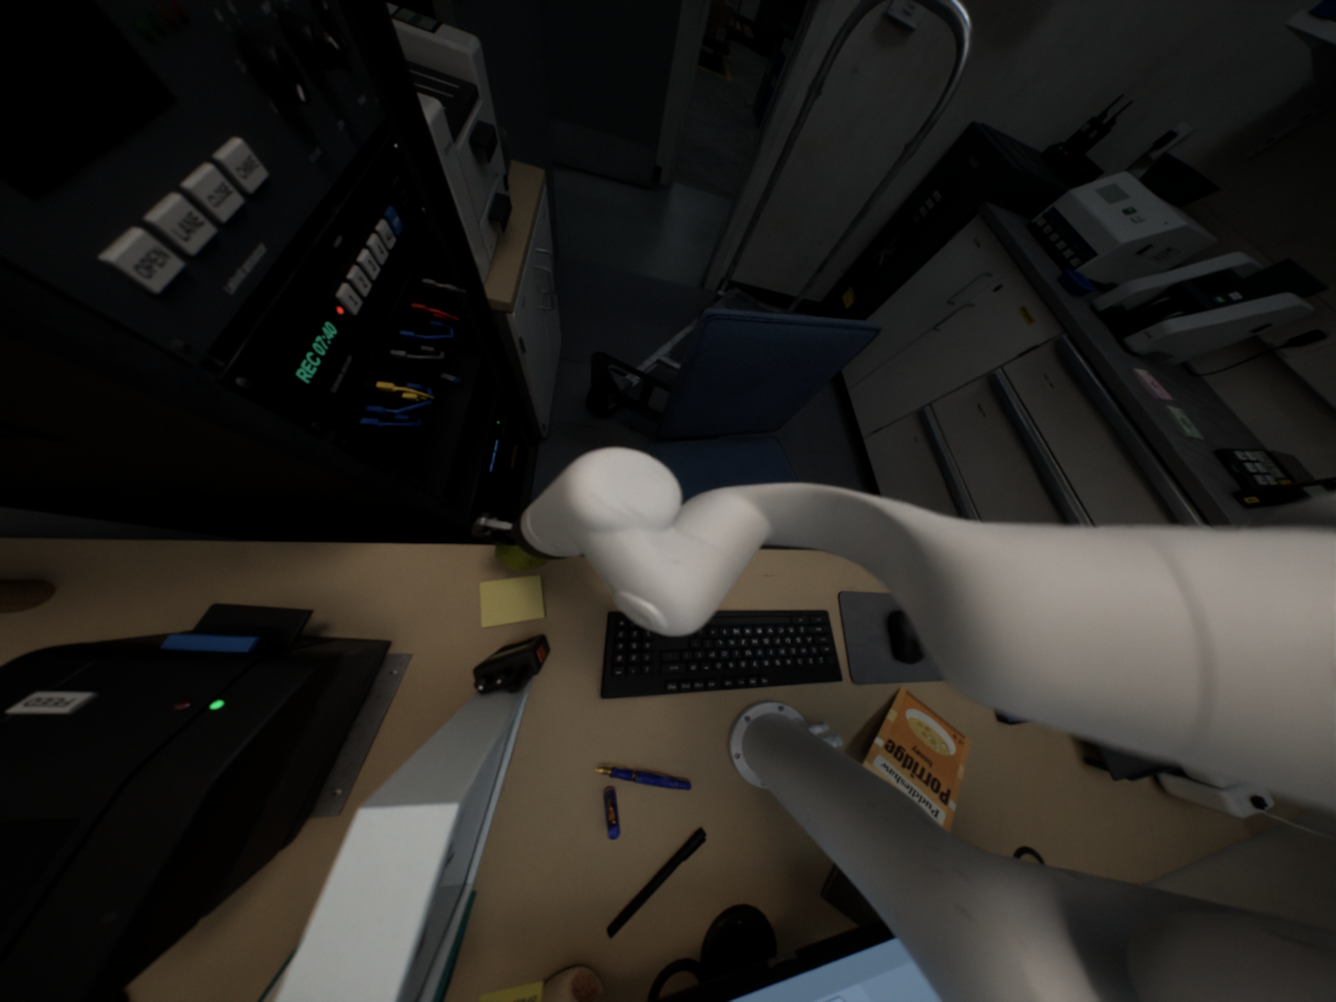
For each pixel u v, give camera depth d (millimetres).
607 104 1865
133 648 249
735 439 985
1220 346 906
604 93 1822
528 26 956
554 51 1663
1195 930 136
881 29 1063
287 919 274
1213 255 996
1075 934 164
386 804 152
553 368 1254
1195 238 948
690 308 1884
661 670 409
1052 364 984
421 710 349
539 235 839
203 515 412
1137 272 1052
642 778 365
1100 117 1178
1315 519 101
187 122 181
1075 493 927
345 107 283
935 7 764
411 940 137
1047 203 1213
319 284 271
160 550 345
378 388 351
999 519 1083
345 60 247
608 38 1639
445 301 485
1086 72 1159
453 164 467
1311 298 853
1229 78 1017
